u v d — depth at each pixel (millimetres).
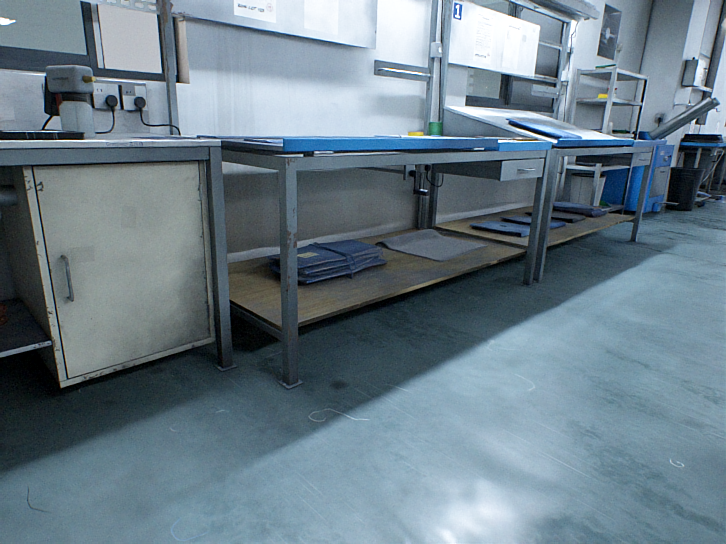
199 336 1671
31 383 1603
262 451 1309
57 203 1283
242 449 1315
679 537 1073
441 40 2906
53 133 1215
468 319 2248
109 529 1048
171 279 1553
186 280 1590
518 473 1256
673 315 2376
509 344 2002
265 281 2066
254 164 1544
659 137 5142
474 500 1161
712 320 2328
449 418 1483
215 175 1535
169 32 1863
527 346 1989
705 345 2051
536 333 2118
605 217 3843
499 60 3430
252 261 2352
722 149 6265
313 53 2406
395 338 2024
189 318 1629
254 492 1164
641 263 3296
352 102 2652
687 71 5250
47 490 1150
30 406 1477
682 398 1636
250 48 2170
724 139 6265
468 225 3366
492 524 1092
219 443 1336
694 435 1437
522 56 3623
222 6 1989
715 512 1147
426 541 1042
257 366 1759
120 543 1014
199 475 1214
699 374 1802
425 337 2043
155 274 1512
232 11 2022
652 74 5362
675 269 3177
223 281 1644
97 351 1444
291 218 1473
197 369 1725
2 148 1146
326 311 1760
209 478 1205
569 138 2717
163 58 2090
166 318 1572
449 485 1207
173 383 1630
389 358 1850
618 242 3896
